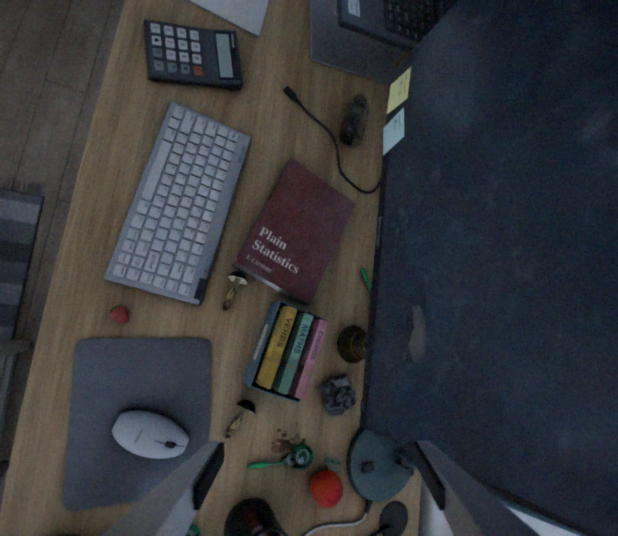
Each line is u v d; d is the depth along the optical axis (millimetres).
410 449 366
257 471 562
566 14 284
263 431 573
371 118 743
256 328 588
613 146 236
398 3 612
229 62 600
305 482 592
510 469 263
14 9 1114
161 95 567
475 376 307
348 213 657
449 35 426
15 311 1032
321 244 626
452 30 422
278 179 630
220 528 529
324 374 630
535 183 286
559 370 244
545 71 294
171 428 490
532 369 262
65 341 475
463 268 342
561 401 239
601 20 255
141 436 465
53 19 1164
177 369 527
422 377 368
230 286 578
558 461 234
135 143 542
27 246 1062
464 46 397
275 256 587
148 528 88
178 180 546
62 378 469
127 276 501
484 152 343
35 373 457
